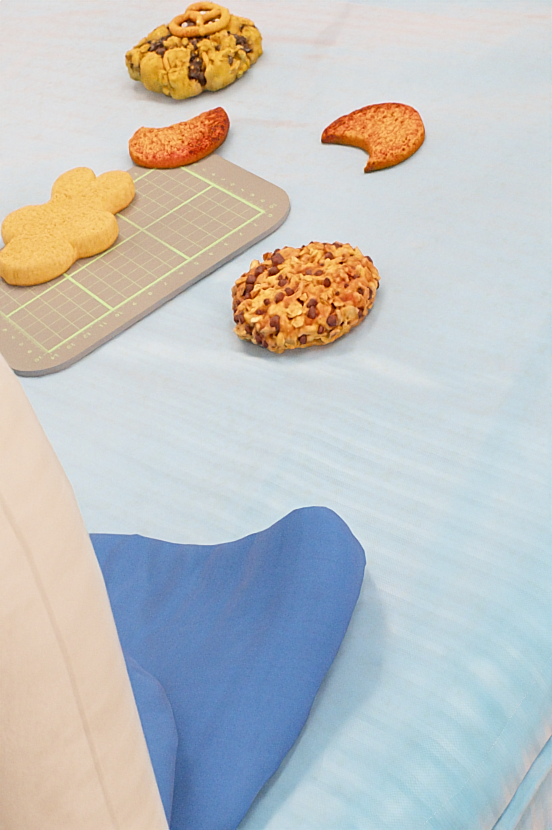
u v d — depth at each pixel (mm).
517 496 611
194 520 643
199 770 517
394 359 698
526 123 839
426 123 865
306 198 831
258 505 642
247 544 586
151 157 890
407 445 651
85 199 856
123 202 859
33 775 294
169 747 508
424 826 511
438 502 619
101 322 776
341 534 558
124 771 313
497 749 532
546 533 590
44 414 731
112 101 992
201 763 519
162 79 965
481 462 632
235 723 526
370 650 565
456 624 565
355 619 579
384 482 636
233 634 557
